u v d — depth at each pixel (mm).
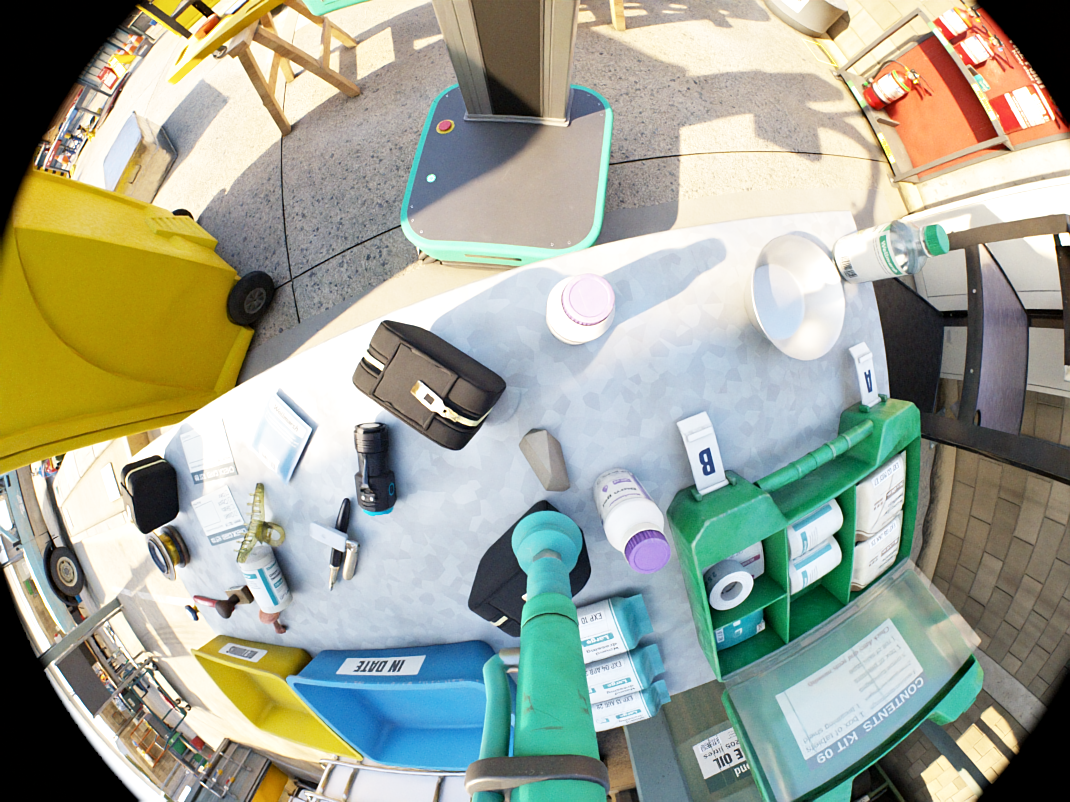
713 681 990
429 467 328
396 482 329
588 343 318
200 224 904
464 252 768
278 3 278
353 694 364
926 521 1249
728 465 340
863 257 261
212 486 322
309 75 835
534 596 103
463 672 295
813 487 300
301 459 322
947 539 1241
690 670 382
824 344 284
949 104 439
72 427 259
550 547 141
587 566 258
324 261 985
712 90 932
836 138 959
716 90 932
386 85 885
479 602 246
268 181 911
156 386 592
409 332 229
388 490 305
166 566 279
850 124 944
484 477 331
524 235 752
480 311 311
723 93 934
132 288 391
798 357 280
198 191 873
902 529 314
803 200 1003
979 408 435
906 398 923
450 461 328
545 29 388
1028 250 336
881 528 297
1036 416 552
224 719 1390
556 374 321
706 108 946
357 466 326
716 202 1001
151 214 545
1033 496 542
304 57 559
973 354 434
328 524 333
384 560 341
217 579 343
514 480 333
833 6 528
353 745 297
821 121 947
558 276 309
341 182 940
